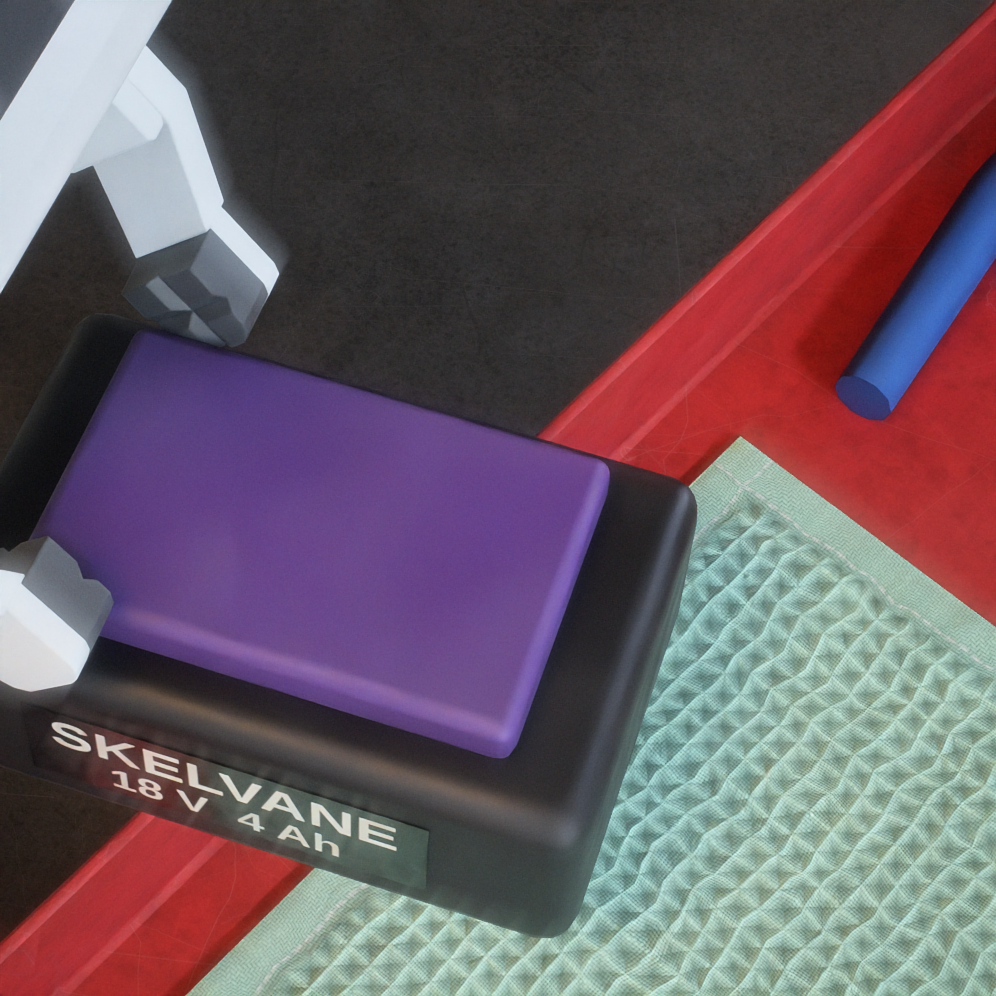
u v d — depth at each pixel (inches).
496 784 15.46
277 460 16.24
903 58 65.94
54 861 54.95
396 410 16.51
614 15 66.84
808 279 21.60
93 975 18.55
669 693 19.50
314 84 65.83
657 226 63.33
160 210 16.59
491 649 15.54
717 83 65.62
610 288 62.39
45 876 54.78
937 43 66.18
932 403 20.94
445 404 60.75
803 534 20.19
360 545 15.91
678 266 62.70
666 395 20.88
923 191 22.05
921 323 20.66
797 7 66.88
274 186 64.16
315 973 18.40
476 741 15.36
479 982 18.35
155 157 16.44
